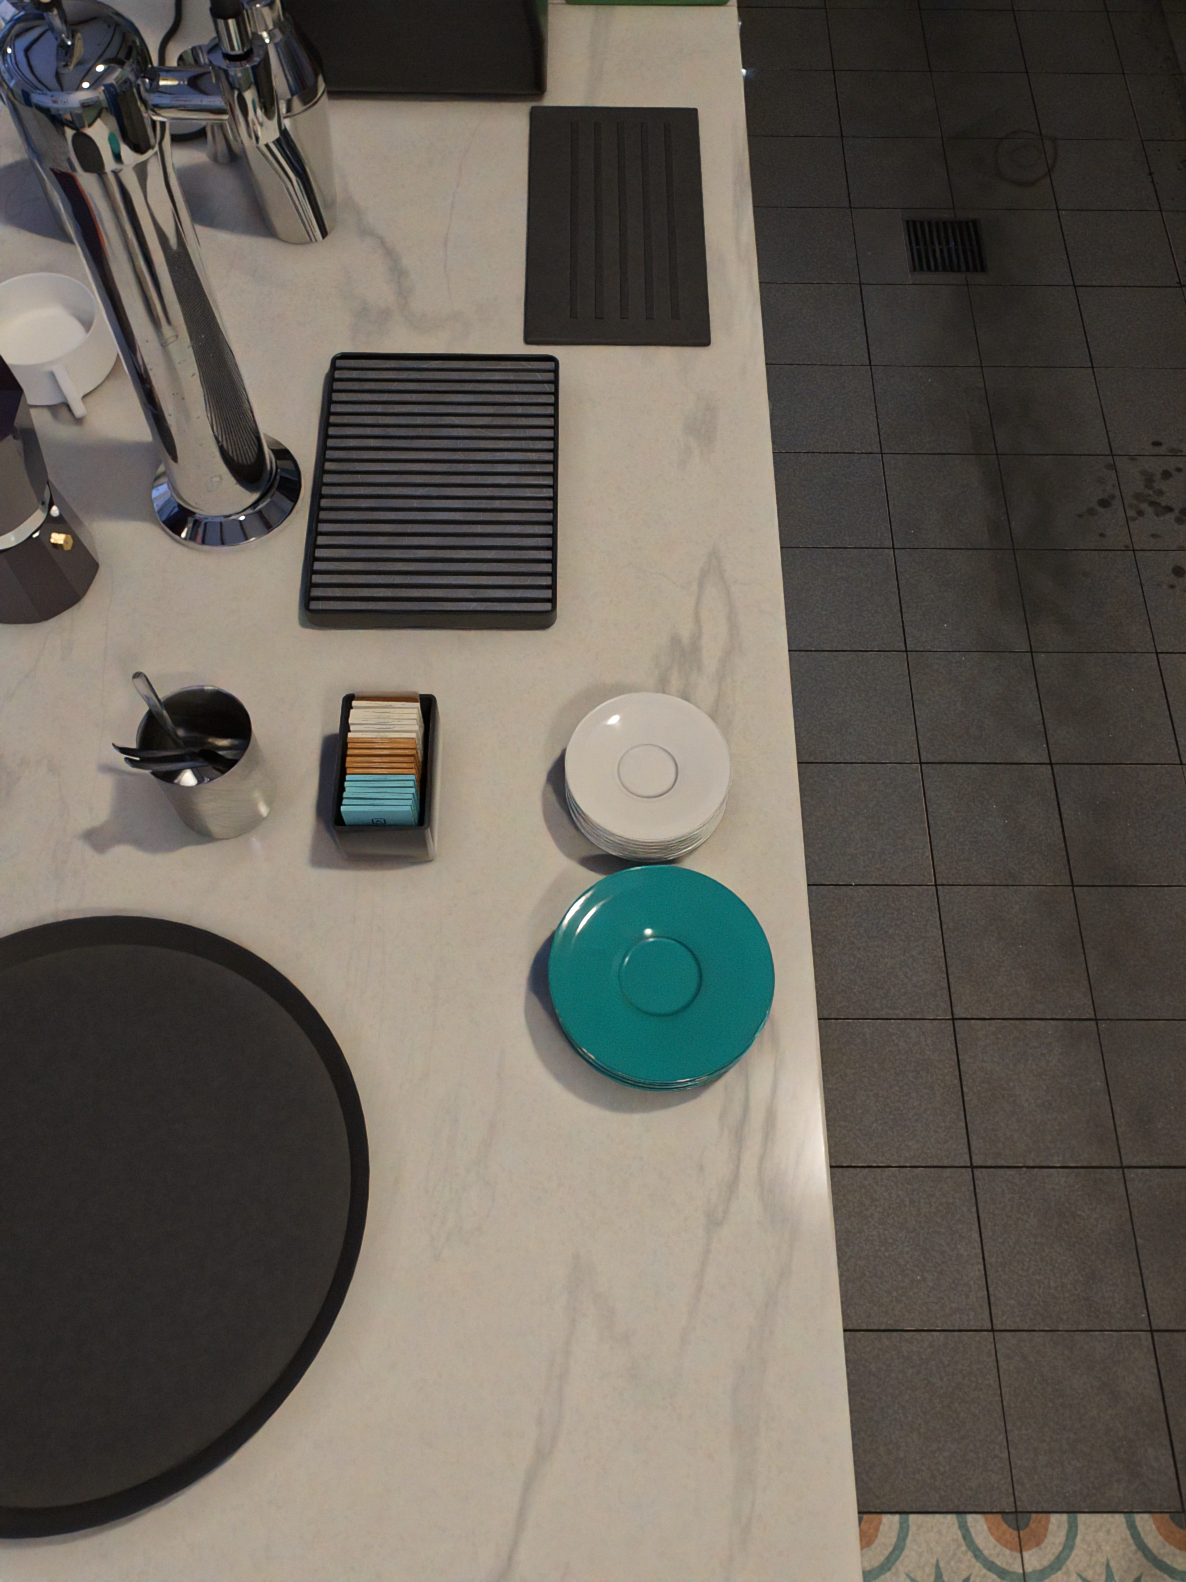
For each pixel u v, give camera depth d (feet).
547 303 3.730
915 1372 5.310
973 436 7.455
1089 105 8.708
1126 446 7.439
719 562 3.374
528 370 3.622
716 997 2.731
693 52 4.254
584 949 2.760
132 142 2.399
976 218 8.228
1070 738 6.605
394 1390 2.515
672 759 2.969
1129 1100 5.808
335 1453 2.466
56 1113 2.722
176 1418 2.476
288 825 3.031
